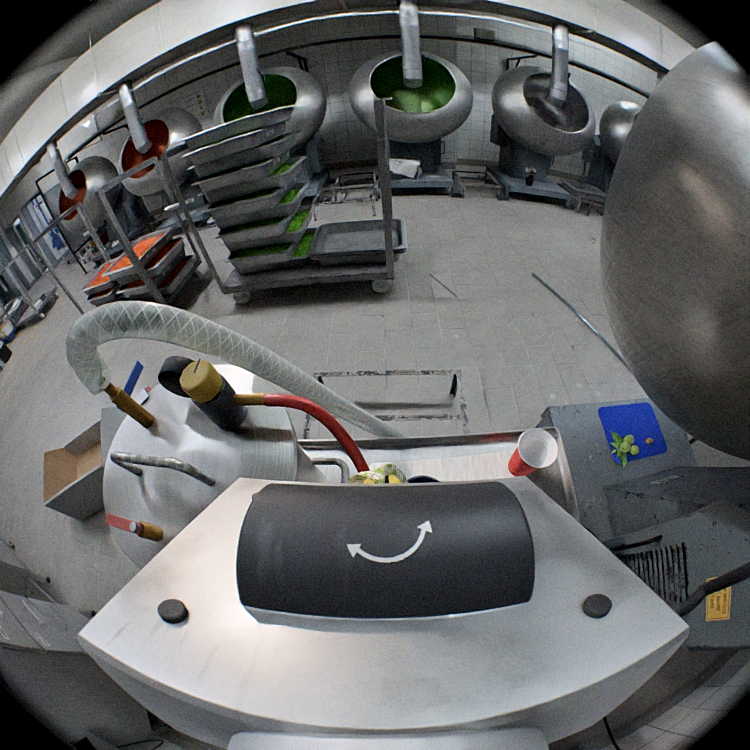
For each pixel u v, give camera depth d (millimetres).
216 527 69
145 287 1668
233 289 1761
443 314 1722
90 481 956
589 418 1044
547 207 2733
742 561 176
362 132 3345
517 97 1701
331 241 1884
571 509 509
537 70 1465
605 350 1496
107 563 934
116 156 2774
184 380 223
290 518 52
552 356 1497
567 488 536
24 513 1004
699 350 236
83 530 1022
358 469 282
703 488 498
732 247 129
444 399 1394
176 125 1820
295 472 259
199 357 1680
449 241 2225
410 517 53
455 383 1334
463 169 3588
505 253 2103
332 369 1542
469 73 2400
